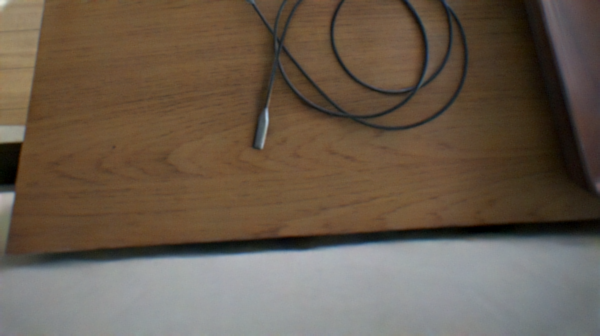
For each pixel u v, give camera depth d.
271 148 0.445
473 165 0.435
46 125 0.457
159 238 0.417
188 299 0.310
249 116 0.457
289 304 0.290
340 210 0.423
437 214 0.420
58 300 0.327
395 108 0.452
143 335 0.259
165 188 0.433
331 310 0.277
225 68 0.475
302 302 0.292
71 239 0.418
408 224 0.418
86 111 0.461
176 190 0.432
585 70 0.461
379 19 0.492
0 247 0.514
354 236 0.458
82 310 0.304
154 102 0.463
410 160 0.438
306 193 0.429
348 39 0.484
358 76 0.469
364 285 0.316
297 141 0.447
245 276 0.351
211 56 0.480
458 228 0.464
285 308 0.284
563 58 0.466
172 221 0.422
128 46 0.486
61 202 0.430
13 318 0.301
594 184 0.387
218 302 0.301
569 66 0.463
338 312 0.273
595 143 0.435
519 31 0.484
